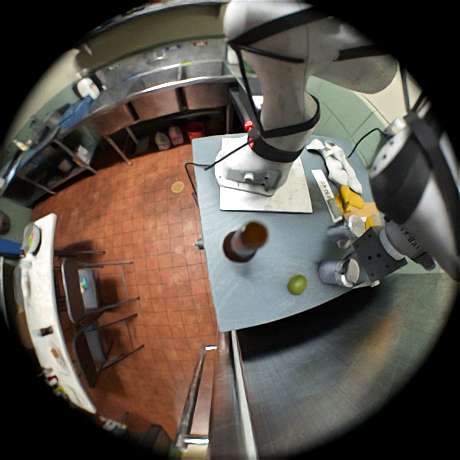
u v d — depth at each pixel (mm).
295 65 88
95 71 591
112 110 772
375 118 310
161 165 1577
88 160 1357
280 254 346
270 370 187
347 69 71
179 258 1328
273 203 365
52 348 379
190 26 504
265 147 251
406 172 52
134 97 724
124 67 701
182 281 1277
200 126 1514
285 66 93
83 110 715
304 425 58
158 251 1338
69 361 406
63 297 1069
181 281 1277
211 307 1226
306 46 62
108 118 826
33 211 1422
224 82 818
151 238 1367
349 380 97
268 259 342
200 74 1015
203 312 1212
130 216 1419
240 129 1741
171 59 800
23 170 676
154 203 1457
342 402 68
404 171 53
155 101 857
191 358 1083
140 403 834
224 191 370
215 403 125
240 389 160
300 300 318
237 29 61
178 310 1209
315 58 73
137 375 972
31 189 1256
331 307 359
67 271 573
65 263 568
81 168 1328
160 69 859
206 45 721
